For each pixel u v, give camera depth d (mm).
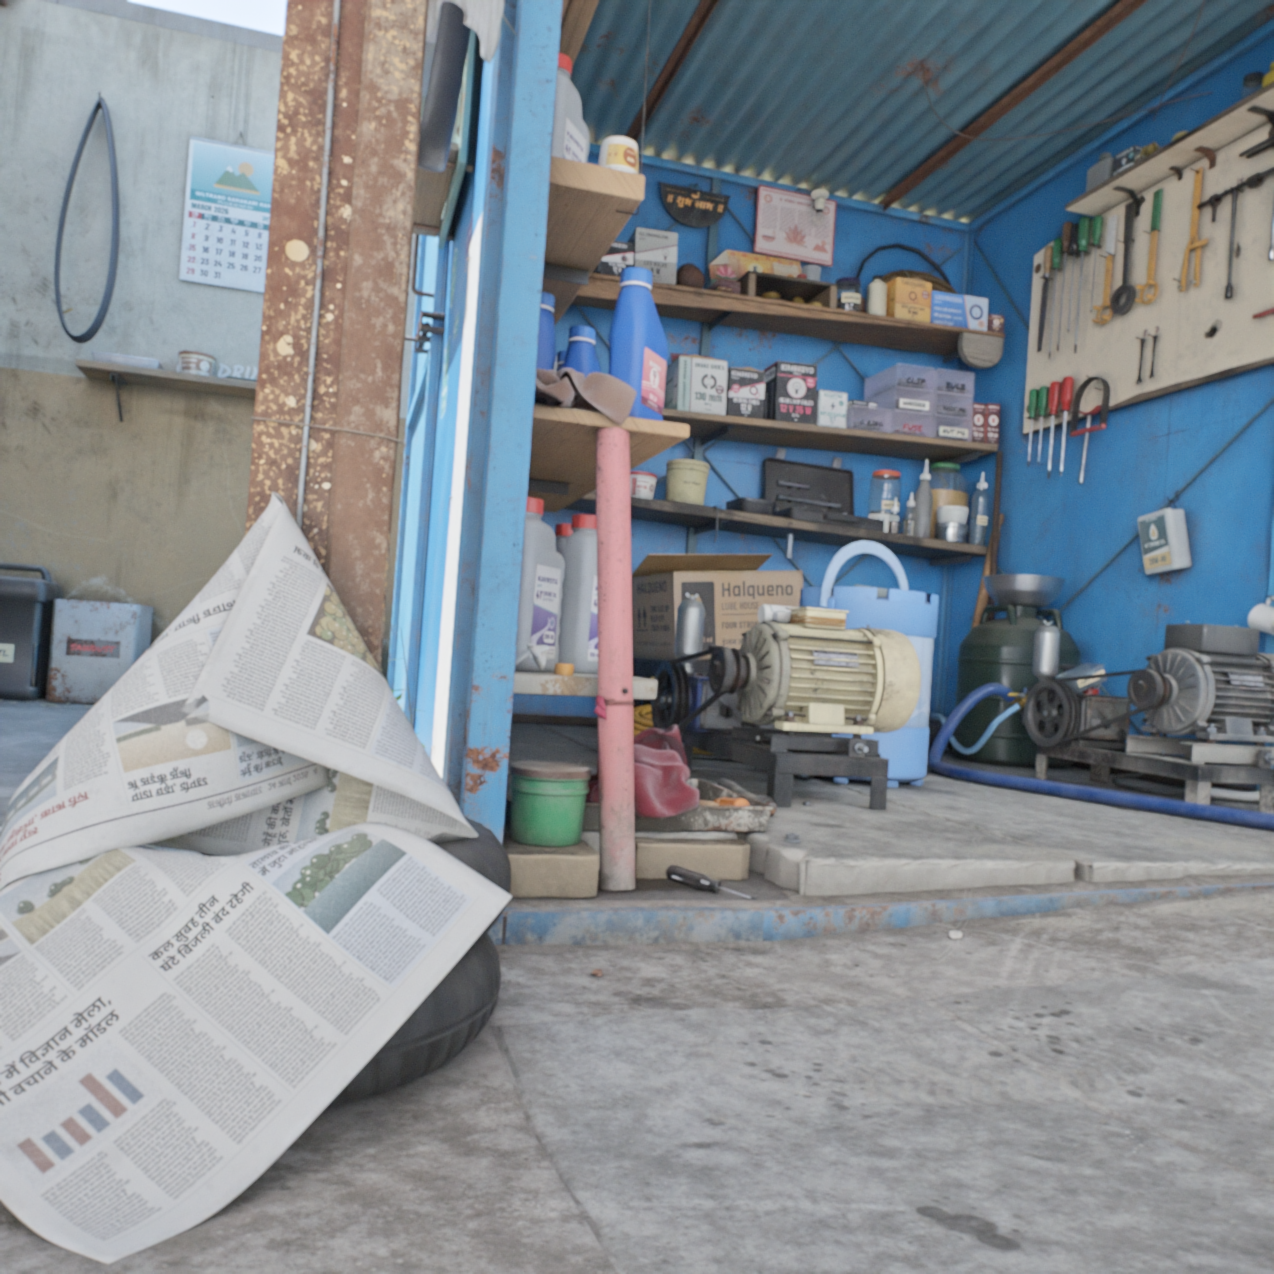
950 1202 633
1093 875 1498
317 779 906
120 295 3210
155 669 815
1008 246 3699
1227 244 2713
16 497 3131
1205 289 2773
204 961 696
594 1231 581
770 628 1924
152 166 3234
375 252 951
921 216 3860
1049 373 3375
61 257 3163
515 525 1208
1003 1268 544
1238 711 2270
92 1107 618
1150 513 2953
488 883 752
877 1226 594
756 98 3207
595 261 1587
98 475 3194
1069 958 1226
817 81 3071
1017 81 3026
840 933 1324
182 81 3258
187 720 801
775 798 1829
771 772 1848
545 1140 732
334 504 943
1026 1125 794
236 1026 670
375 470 951
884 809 1891
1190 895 1483
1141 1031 1004
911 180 3616
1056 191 3461
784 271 3676
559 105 1516
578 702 3515
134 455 3223
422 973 705
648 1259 543
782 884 1434
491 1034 933
